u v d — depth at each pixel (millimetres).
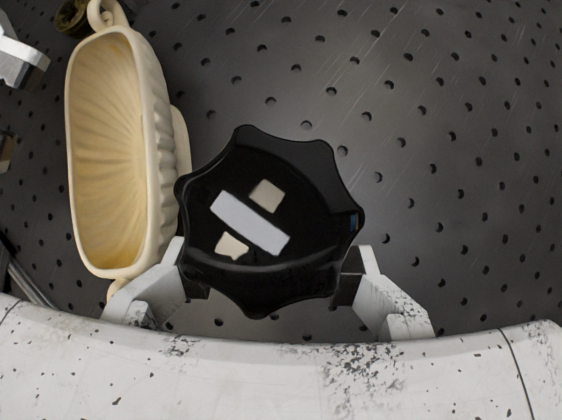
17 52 55
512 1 273
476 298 322
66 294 357
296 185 74
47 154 338
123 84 269
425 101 304
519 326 61
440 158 309
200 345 59
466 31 291
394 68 302
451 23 289
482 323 324
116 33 207
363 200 320
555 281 311
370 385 51
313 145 80
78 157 230
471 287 321
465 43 291
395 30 297
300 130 316
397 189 316
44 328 54
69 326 57
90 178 246
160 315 89
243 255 73
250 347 59
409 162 312
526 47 281
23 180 345
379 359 56
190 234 75
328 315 334
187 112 322
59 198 343
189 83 318
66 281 355
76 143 226
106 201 267
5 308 56
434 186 313
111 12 209
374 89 307
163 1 308
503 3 276
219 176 74
